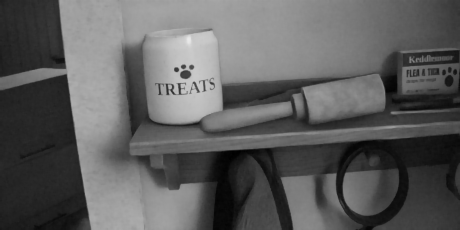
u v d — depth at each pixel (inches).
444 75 30.13
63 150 104.28
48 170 101.28
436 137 32.38
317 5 30.86
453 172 31.23
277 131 25.37
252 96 31.73
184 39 26.42
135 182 32.77
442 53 29.78
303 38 31.36
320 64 31.78
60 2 29.83
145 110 32.32
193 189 33.72
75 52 30.60
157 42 26.60
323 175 33.63
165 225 34.35
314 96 25.04
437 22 31.22
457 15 31.12
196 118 27.35
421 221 34.66
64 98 103.80
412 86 30.12
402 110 27.38
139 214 33.35
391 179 33.81
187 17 30.91
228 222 33.03
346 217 34.44
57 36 154.74
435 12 31.06
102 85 31.15
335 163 32.68
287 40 31.37
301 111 25.33
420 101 27.45
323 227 34.59
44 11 152.67
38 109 98.41
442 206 34.41
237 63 31.68
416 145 32.49
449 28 31.32
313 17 31.04
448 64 29.98
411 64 29.78
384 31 31.32
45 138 100.10
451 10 31.04
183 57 26.42
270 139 25.10
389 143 32.41
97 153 32.24
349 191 33.96
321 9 30.93
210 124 25.39
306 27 31.19
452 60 29.95
